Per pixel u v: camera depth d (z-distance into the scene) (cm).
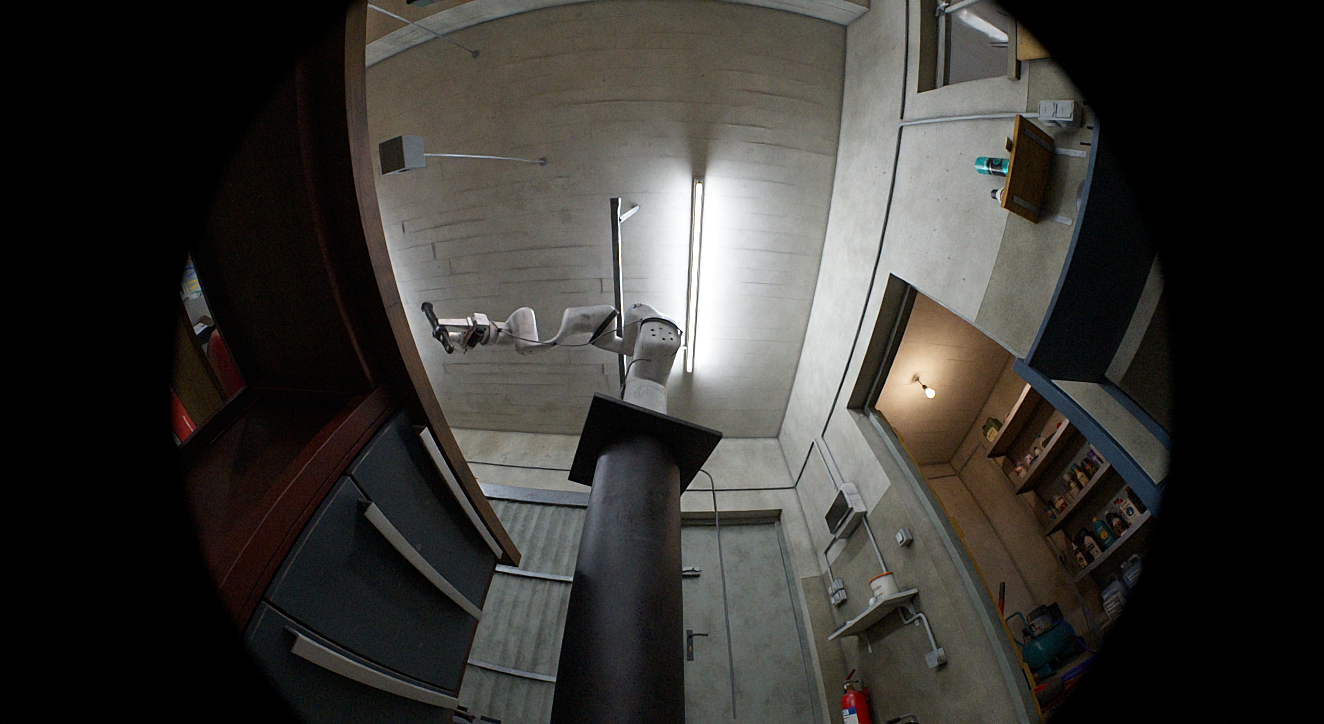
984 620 77.6
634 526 38.4
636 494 42.5
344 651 23.0
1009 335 77.4
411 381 43.3
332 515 27.9
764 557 236.3
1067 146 39.0
